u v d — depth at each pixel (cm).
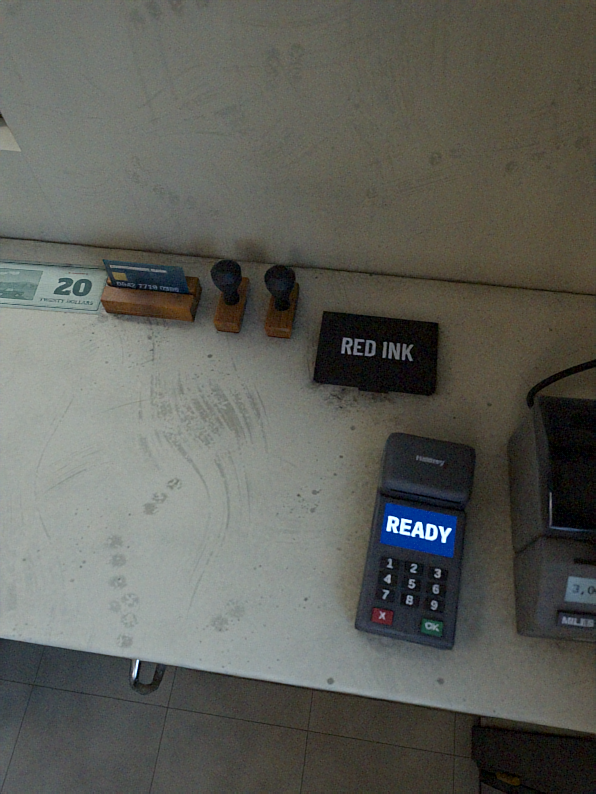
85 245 73.5
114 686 134.8
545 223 59.8
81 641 52.7
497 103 49.2
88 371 64.7
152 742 129.7
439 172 56.2
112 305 66.5
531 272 66.4
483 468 58.6
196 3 45.6
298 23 45.8
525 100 48.6
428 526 53.2
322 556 55.3
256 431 61.1
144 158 59.9
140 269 64.2
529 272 66.4
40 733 131.1
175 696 133.6
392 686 50.4
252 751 128.5
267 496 58.0
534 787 92.8
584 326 65.5
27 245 72.8
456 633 52.1
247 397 62.8
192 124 55.4
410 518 53.6
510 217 59.8
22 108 56.6
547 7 42.3
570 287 67.6
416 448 54.2
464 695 49.9
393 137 53.5
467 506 57.0
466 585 53.8
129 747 129.5
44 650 138.6
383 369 62.2
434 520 53.4
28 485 59.2
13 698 134.3
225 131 55.6
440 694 50.0
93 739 130.3
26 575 55.3
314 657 51.5
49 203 67.8
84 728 131.3
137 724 131.4
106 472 59.6
